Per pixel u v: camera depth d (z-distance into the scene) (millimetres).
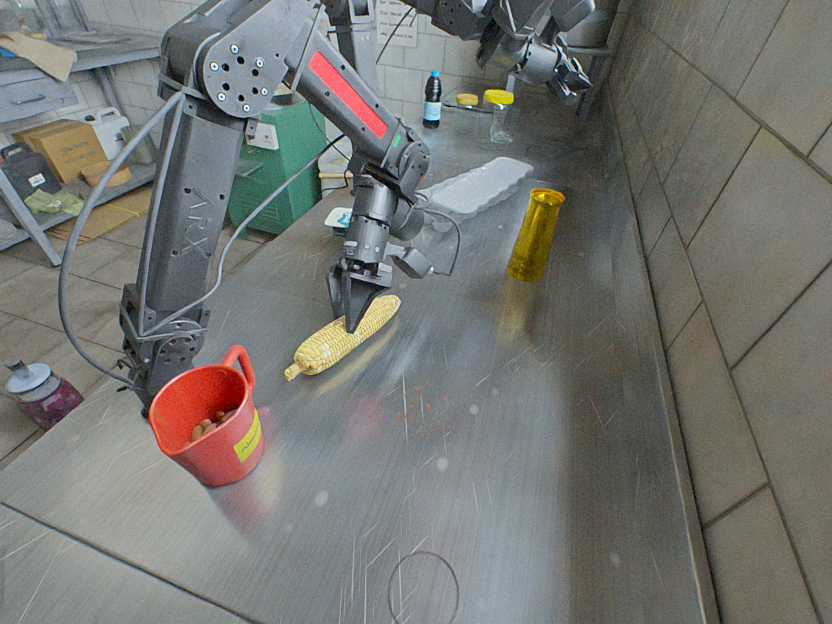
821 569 209
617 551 374
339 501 391
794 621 216
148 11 2116
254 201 2040
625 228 717
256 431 393
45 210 1955
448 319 602
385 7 1757
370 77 733
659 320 498
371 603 331
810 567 215
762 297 313
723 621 266
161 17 2115
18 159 1943
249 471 403
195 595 328
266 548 356
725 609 267
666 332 469
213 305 590
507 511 394
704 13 636
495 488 411
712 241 417
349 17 662
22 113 1688
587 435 466
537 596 342
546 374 532
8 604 314
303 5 314
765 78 396
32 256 2015
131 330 368
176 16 2086
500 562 360
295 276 656
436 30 1756
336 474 411
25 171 1950
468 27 535
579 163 1141
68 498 376
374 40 1860
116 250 2102
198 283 385
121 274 1956
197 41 291
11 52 1621
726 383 330
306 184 2073
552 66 570
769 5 427
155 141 2670
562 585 350
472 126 1336
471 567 355
